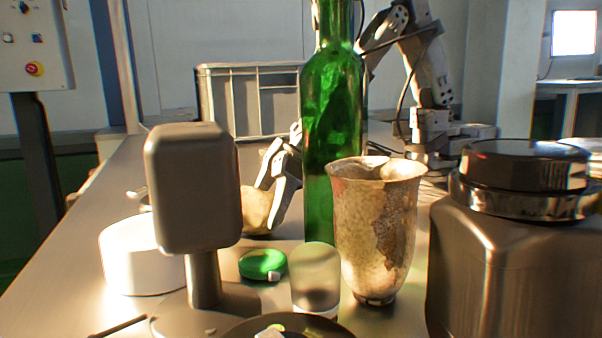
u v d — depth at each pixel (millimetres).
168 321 300
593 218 207
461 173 233
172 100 2533
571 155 198
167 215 254
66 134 2259
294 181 463
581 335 213
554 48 2901
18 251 2366
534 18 2580
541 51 3293
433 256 260
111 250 351
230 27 2533
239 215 273
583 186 201
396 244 295
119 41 1281
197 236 262
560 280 202
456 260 229
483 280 206
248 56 2608
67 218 563
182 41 2469
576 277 203
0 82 1486
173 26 2435
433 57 477
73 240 485
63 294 365
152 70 2458
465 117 3015
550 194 197
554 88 2641
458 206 229
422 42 474
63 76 1540
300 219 525
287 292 353
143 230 425
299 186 470
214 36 2517
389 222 290
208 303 305
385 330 297
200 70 1199
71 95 2361
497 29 2779
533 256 196
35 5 1463
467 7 2998
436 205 251
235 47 2570
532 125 3296
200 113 1489
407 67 530
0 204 2280
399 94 3001
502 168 204
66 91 2349
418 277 370
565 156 197
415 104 3062
